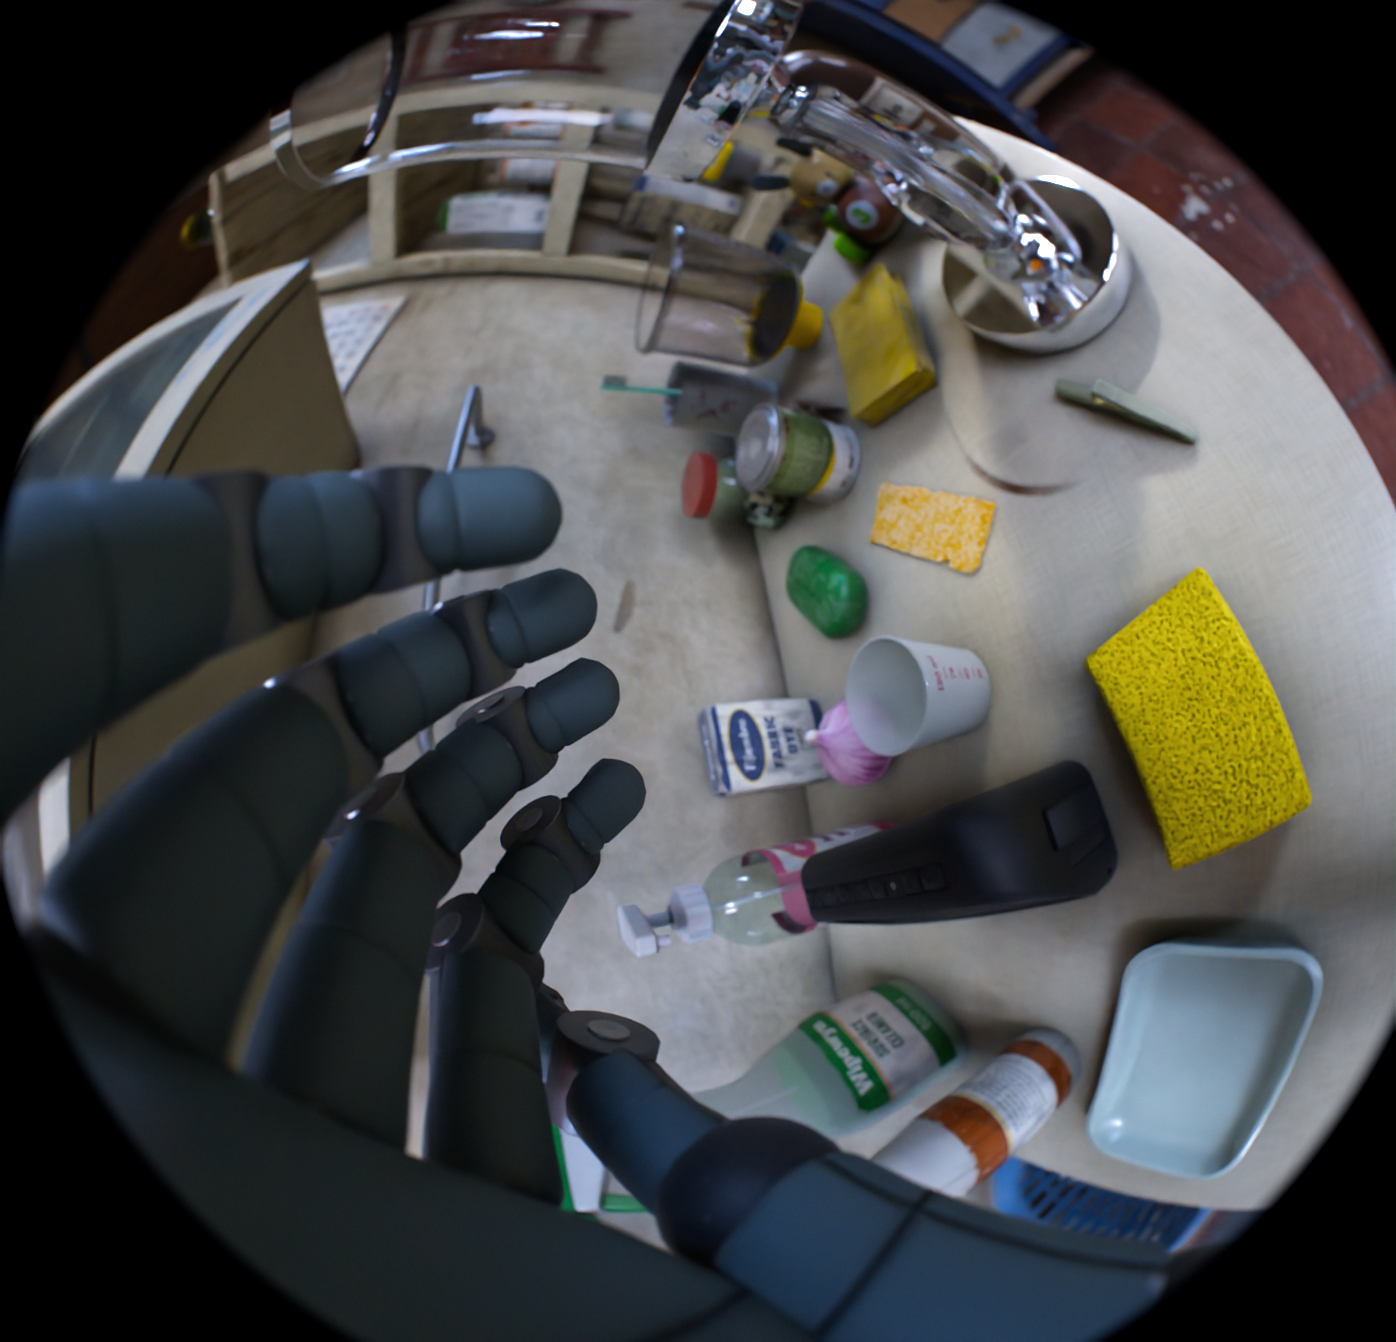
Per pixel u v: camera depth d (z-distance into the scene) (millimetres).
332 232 338
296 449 201
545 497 52
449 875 62
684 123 53
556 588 75
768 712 348
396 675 51
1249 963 66
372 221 252
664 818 353
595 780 94
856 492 303
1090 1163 94
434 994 50
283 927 174
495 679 69
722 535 457
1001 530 197
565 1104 52
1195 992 86
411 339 376
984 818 121
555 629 75
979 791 223
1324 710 54
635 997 301
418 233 397
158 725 92
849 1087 184
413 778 62
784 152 318
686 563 430
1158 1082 84
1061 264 97
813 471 288
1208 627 88
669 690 386
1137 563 131
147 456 57
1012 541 192
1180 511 106
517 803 313
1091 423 135
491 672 69
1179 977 97
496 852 296
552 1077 55
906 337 202
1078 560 159
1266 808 66
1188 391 84
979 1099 126
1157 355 90
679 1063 294
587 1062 55
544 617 73
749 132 280
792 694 411
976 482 206
